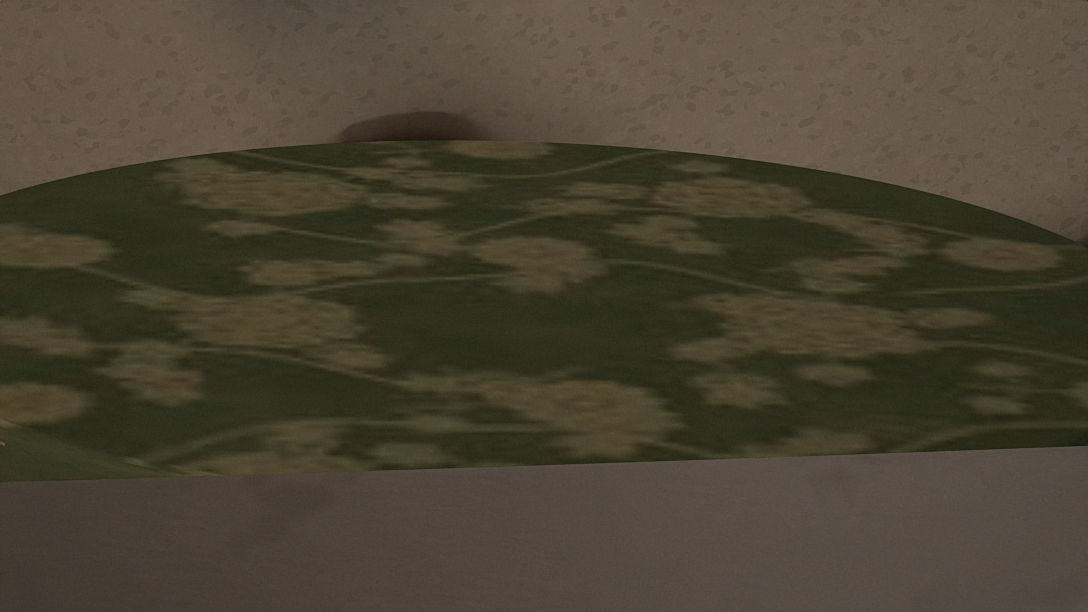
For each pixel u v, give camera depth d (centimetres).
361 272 18.0
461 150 21.2
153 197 19.6
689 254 18.6
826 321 17.3
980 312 17.6
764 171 20.9
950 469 6.3
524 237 18.9
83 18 61.6
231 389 15.7
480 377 16.0
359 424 15.2
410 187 20.1
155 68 63.0
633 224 19.3
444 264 18.2
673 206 19.8
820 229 19.3
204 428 15.1
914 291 18.0
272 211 19.4
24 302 17.2
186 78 63.3
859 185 20.6
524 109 65.5
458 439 15.0
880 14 65.1
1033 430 15.4
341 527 5.9
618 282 18.0
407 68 64.1
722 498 6.1
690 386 16.0
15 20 61.4
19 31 61.6
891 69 66.4
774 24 64.8
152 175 20.2
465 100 65.1
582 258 18.5
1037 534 5.7
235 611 5.4
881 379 16.2
